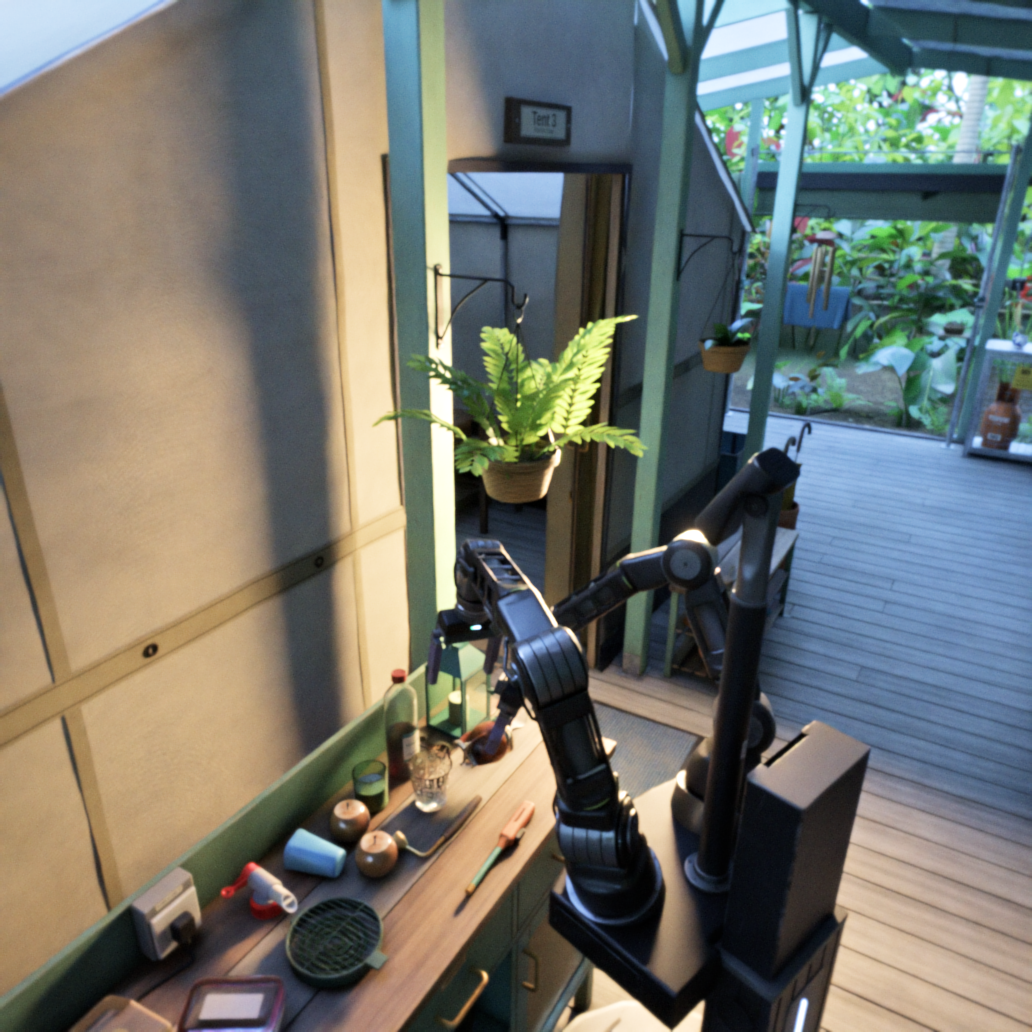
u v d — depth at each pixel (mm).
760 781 1143
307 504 1846
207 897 1469
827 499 5710
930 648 3932
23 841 1418
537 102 2267
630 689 3597
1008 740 3299
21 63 1227
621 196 2944
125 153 1318
